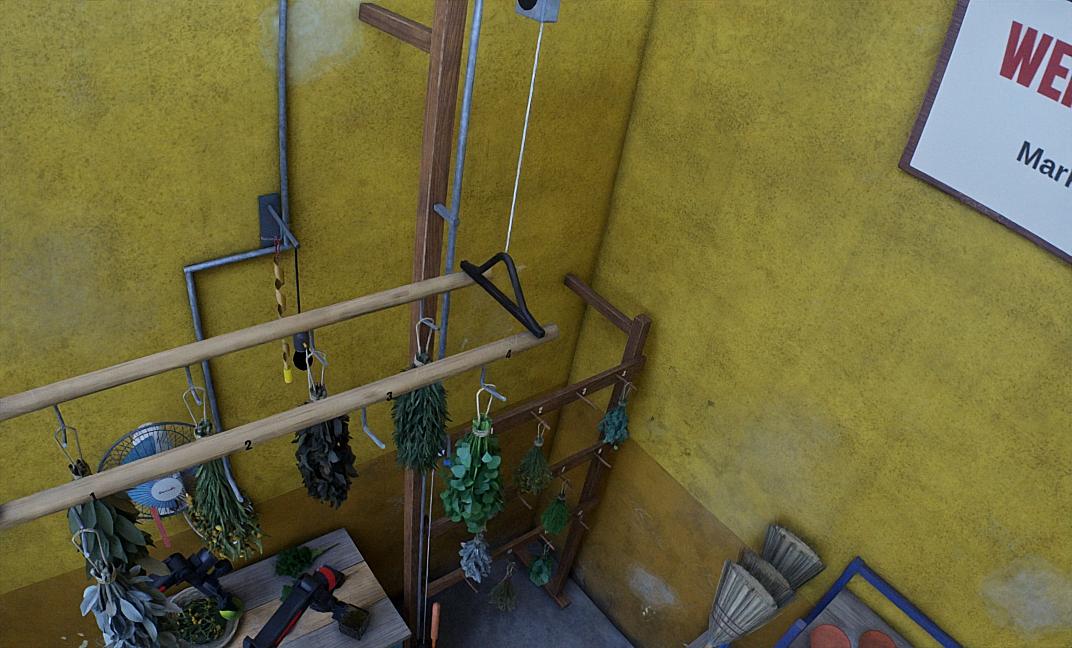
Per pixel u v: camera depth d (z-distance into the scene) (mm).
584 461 2347
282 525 2133
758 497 2098
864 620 1766
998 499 1421
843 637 1686
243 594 2009
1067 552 1277
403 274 1895
